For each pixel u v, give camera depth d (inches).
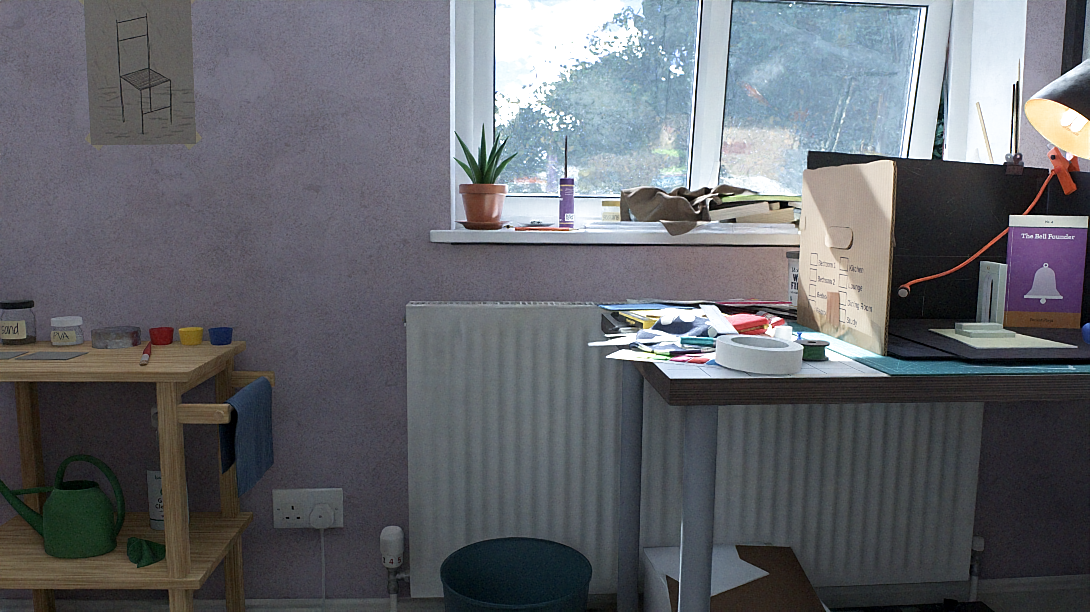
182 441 51.55
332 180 61.91
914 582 65.42
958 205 54.00
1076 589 69.83
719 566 57.76
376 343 63.60
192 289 62.14
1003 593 69.34
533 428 61.69
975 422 64.14
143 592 64.67
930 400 37.70
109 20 59.35
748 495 63.74
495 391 61.15
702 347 44.31
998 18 67.79
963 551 65.41
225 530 59.76
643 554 61.90
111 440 63.06
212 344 59.76
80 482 56.28
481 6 70.17
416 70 61.38
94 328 61.96
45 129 59.97
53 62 59.45
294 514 64.38
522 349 61.12
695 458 38.78
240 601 63.20
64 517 53.75
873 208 43.10
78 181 60.59
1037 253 50.08
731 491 63.60
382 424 64.39
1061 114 49.04
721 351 38.78
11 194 60.35
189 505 64.09
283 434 63.94
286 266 62.43
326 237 62.38
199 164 61.08
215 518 62.05
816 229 51.00
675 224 59.76
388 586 63.34
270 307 62.71
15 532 58.26
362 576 65.76
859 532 64.55
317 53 60.73
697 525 39.09
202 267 61.99
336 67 60.94
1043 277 50.19
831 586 68.62
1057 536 69.72
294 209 61.97
